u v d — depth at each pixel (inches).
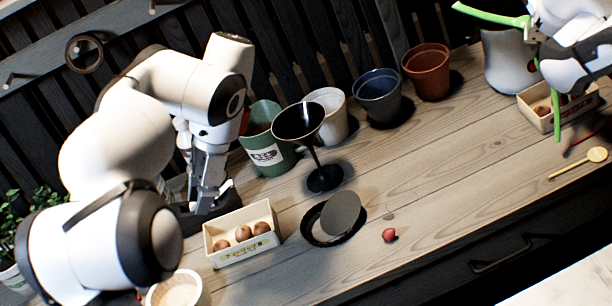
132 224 31.44
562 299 52.82
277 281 56.66
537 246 57.15
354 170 62.89
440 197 57.14
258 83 69.75
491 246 55.68
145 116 36.76
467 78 66.58
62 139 67.89
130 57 65.12
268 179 65.94
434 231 54.83
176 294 58.55
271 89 70.45
